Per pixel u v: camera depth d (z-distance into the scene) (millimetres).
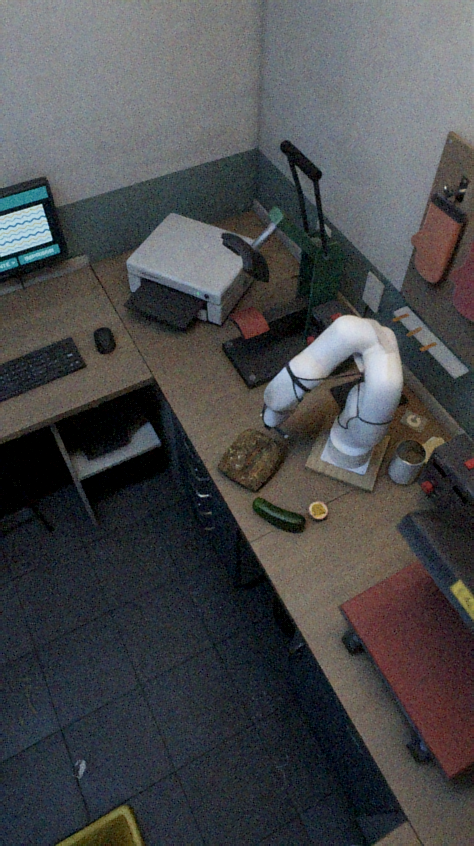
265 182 2213
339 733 1639
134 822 1867
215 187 2206
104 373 1876
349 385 1848
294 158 1387
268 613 2292
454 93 1276
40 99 1680
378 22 1394
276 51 1817
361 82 1527
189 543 2457
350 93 1583
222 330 1986
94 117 1793
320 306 1768
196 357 1917
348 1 1456
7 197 1749
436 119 1350
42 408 1795
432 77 1313
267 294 2088
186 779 1970
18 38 1543
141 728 2057
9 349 1931
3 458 2042
